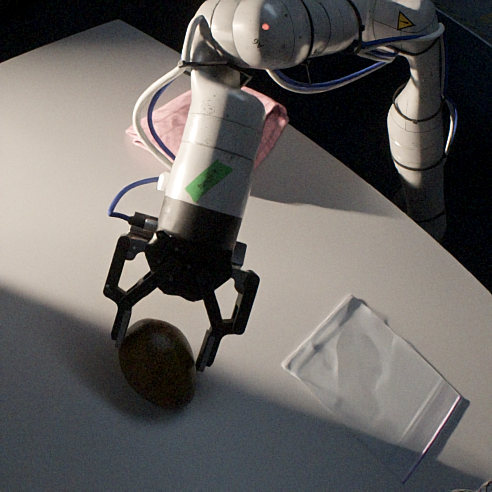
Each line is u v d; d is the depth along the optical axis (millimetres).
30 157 801
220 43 453
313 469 518
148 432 559
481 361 558
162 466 538
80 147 806
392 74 2107
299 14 423
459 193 1672
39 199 752
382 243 672
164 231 498
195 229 475
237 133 452
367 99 1991
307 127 1888
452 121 700
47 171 782
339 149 1815
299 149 783
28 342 629
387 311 613
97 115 847
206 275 499
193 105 475
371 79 2078
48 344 626
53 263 689
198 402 573
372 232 684
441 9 2587
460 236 1560
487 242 1537
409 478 495
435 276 636
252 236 692
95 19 2396
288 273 656
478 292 615
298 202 721
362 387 562
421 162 693
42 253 699
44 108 866
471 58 2246
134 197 742
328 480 509
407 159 706
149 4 2470
